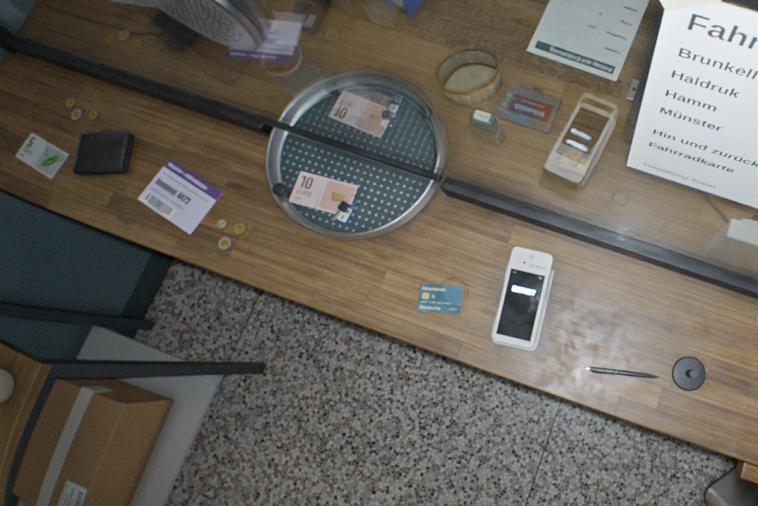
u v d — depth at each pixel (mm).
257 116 979
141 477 1568
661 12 1120
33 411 1061
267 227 1002
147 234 996
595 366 949
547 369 947
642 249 953
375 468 1788
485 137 1011
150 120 1052
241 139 1044
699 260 950
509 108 1049
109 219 1003
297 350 1877
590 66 1087
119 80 1023
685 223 1012
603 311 972
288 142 1029
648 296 979
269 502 1758
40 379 1041
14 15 1080
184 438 1596
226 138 1044
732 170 530
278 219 1006
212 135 1045
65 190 1015
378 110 1047
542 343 957
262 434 1809
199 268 1942
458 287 979
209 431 1809
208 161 1032
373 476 1782
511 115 1045
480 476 1787
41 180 1020
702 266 993
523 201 972
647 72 969
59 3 1116
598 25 1110
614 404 934
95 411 1430
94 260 1638
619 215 1014
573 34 1104
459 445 1809
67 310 1568
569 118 1060
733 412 933
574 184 1028
